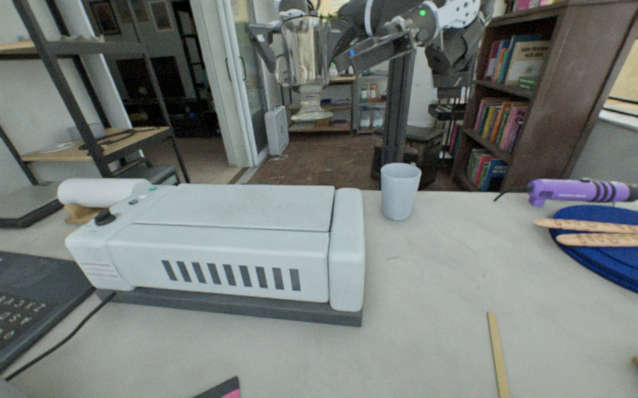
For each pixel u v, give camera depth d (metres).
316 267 0.299
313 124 3.768
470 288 0.393
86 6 3.668
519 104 1.454
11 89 0.848
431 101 3.614
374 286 0.407
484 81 1.726
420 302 0.377
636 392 0.268
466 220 0.544
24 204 0.656
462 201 0.610
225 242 0.318
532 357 0.303
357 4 0.722
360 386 0.287
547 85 1.163
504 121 1.533
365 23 0.718
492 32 1.669
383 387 0.285
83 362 0.329
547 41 1.383
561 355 0.303
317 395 0.282
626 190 0.513
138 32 0.928
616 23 1.034
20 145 0.873
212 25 2.195
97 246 0.341
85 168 1.088
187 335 0.353
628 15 1.018
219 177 2.625
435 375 0.293
